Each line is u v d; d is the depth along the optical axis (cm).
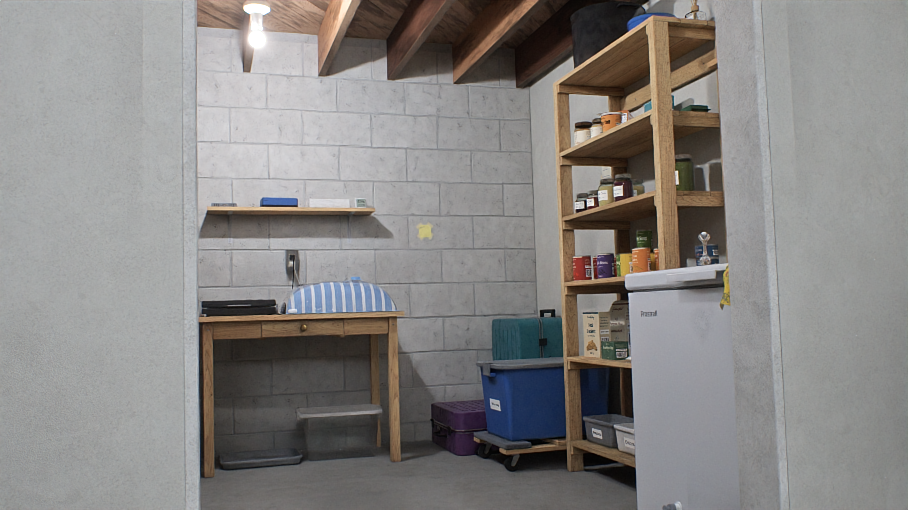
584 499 310.8
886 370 153.6
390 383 402.5
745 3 152.8
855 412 150.8
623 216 357.6
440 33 468.8
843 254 152.6
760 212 149.3
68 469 111.4
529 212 494.0
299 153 455.6
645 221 368.5
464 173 483.7
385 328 405.0
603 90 379.9
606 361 329.7
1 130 112.0
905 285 156.5
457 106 485.6
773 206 148.8
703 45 323.7
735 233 156.5
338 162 462.0
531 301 490.2
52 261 112.7
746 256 153.3
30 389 110.7
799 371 147.7
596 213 343.3
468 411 418.1
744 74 153.4
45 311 112.0
